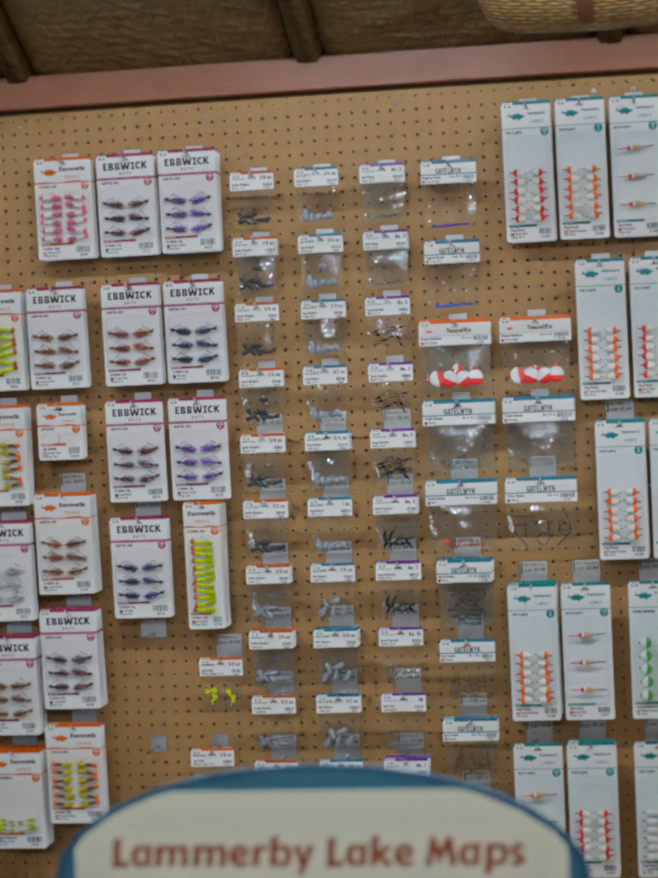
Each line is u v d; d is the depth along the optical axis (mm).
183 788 1497
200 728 4150
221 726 4143
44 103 4154
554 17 3246
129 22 3986
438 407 3976
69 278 4163
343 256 4072
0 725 4140
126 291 4072
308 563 4103
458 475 4049
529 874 1458
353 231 4067
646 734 4007
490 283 4027
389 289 4059
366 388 4073
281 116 4082
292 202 4085
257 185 4018
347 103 4060
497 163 4017
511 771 4052
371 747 4095
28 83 4158
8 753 4130
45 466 4184
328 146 4069
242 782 1489
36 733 4130
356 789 1476
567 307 4005
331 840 1480
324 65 4060
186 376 4063
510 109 3936
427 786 1468
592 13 3223
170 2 3925
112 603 4171
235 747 4140
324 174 3993
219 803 1493
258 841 1489
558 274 4006
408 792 1470
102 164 4078
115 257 4146
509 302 4023
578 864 1453
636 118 3910
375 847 1475
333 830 1480
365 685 4093
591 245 3994
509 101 4010
